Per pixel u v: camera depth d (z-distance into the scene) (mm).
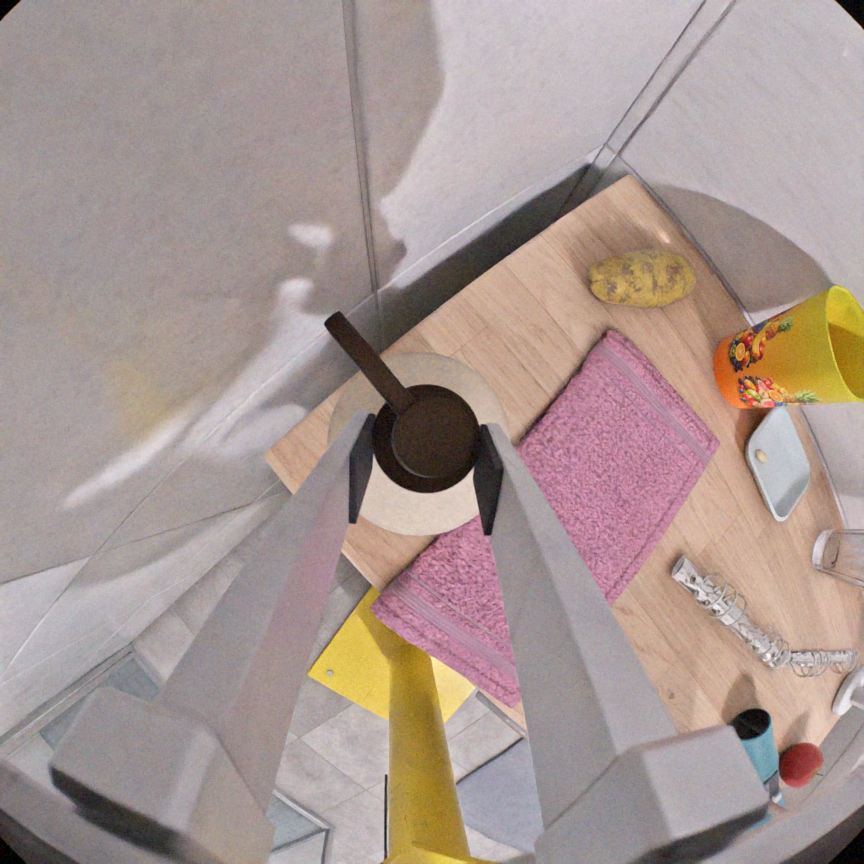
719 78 164
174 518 350
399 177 163
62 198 59
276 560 52
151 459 213
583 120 223
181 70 56
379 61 91
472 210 257
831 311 198
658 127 241
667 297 263
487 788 1008
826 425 277
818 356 178
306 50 73
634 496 267
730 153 206
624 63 169
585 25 118
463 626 251
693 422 272
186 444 239
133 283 102
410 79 106
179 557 525
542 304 282
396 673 878
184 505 343
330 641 1018
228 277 141
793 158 163
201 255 118
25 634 217
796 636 287
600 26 122
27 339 79
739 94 162
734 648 280
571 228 289
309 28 67
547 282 284
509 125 177
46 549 170
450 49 101
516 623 67
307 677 1004
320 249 174
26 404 95
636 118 251
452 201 223
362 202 164
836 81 95
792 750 268
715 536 283
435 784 481
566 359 281
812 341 180
